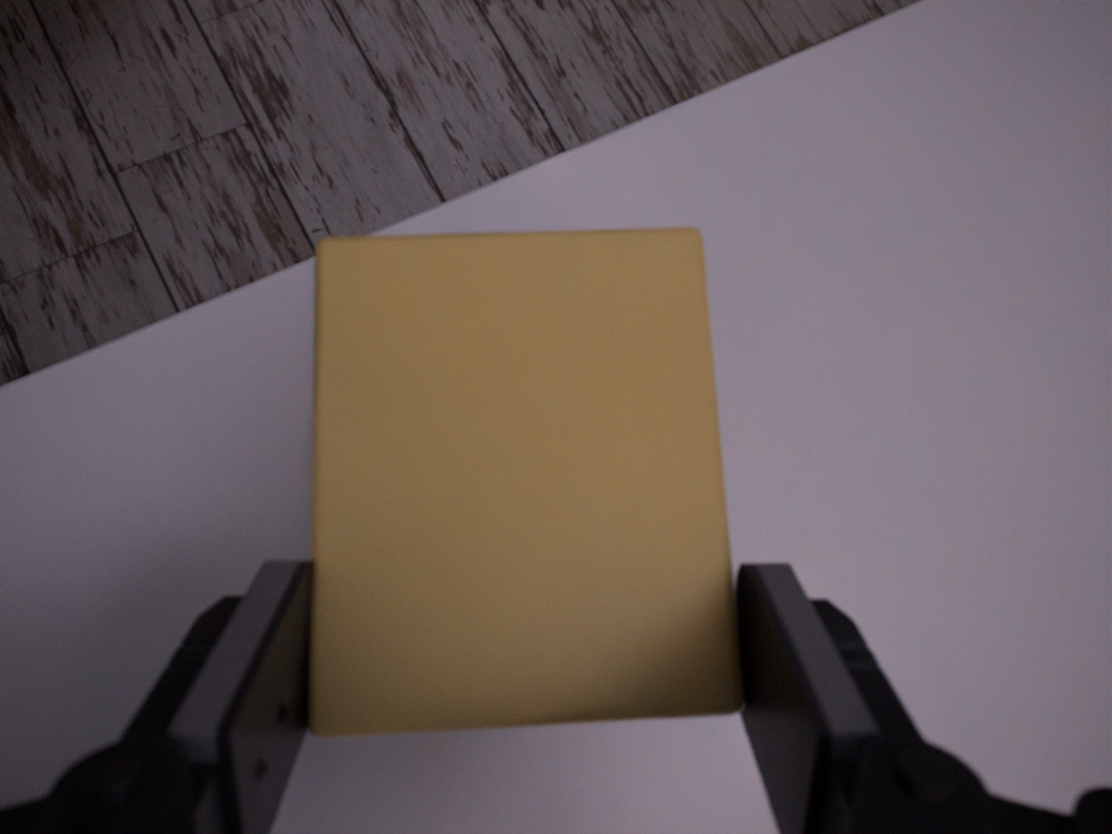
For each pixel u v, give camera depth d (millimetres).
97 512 214
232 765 90
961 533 234
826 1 1324
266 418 224
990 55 278
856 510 233
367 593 120
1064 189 267
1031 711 223
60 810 78
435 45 1236
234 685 95
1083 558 235
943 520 234
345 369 127
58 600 207
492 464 125
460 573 121
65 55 1174
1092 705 225
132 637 207
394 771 204
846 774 90
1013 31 282
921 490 236
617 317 131
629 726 212
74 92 1160
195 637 110
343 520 122
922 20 280
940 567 231
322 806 201
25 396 220
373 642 119
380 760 205
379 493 123
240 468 220
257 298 233
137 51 1186
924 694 221
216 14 1214
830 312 248
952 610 228
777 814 105
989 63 278
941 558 232
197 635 110
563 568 122
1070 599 232
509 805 205
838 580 227
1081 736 222
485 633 120
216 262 1115
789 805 101
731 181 257
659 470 126
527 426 126
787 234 254
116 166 1138
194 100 1175
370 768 204
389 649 119
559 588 121
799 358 243
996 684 224
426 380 127
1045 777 219
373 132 1188
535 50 1250
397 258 131
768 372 241
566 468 125
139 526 214
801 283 250
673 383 129
